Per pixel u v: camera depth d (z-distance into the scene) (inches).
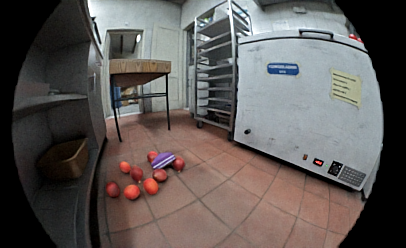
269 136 22.96
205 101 54.97
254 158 26.11
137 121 62.37
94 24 9.65
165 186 17.79
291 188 14.09
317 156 13.10
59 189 4.90
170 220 11.27
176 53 88.30
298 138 16.97
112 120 66.16
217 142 36.18
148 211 12.17
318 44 7.77
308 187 12.49
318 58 9.25
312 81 12.18
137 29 62.62
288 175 17.74
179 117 71.71
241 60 24.46
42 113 6.44
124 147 30.69
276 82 18.97
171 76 92.29
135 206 12.50
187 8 68.34
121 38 97.45
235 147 32.53
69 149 12.60
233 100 30.54
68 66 10.08
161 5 62.11
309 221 5.95
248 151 29.80
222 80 38.35
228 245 7.43
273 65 18.23
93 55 15.92
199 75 54.52
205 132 45.28
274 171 20.07
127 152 28.07
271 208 11.55
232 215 11.95
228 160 26.08
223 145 34.03
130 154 27.19
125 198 13.49
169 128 47.17
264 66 20.11
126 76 34.91
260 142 25.24
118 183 16.36
